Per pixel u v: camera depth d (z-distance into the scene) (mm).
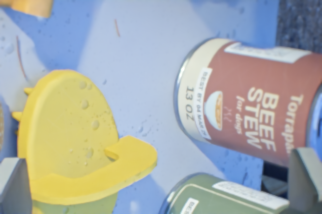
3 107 380
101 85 424
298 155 207
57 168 383
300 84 399
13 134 389
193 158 501
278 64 418
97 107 391
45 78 372
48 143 374
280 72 413
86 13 402
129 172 370
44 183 371
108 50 420
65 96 374
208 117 450
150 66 448
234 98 430
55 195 356
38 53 386
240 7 493
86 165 397
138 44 436
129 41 430
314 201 183
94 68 417
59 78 370
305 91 395
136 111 450
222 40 470
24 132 369
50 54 392
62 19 391
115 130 406
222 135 450
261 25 514
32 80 388
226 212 455
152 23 439
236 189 474
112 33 419
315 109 387
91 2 402
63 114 376
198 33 470
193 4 460
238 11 493
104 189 355
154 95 457
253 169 555
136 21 429
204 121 455
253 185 560
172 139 480
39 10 332
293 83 402
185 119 469
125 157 388
